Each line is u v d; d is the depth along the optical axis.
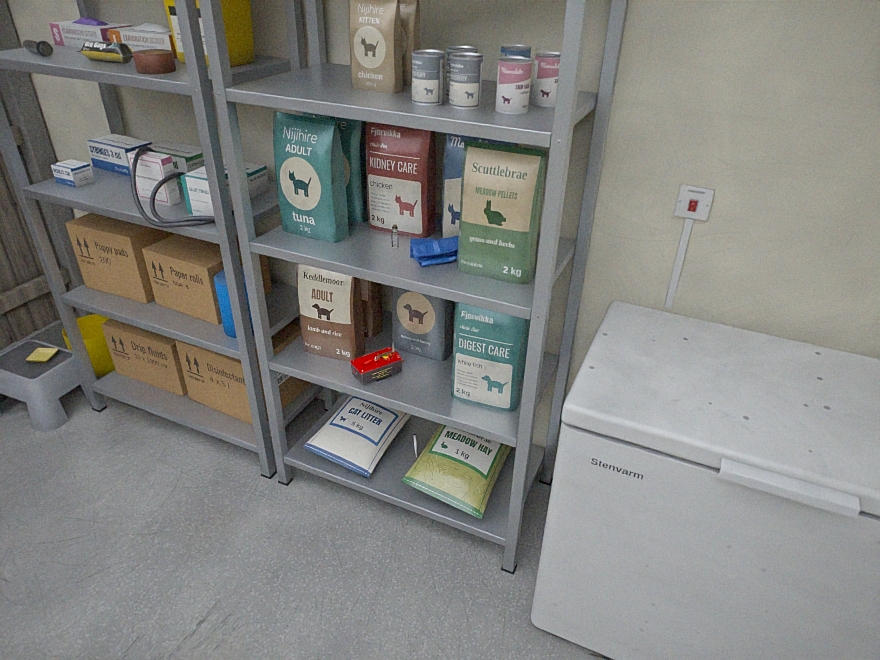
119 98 2.313
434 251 1.686
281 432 2.126
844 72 1.376
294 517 2.122
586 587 1.590
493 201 1.471
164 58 1.640
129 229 2.153
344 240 1.761
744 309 1.723
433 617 1.822
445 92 1.510
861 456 1.220
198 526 2.079
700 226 1.664
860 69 1.362
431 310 1.884
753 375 1.442
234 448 2.398
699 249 1.695
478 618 1.823
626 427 1.295
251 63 1.819
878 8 1.301
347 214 1.761
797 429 1.284
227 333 2.064
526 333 1.817
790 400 1.366
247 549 2.007
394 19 1.431
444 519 1.967
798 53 1.394
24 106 2.445
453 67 1.361
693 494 1.311
